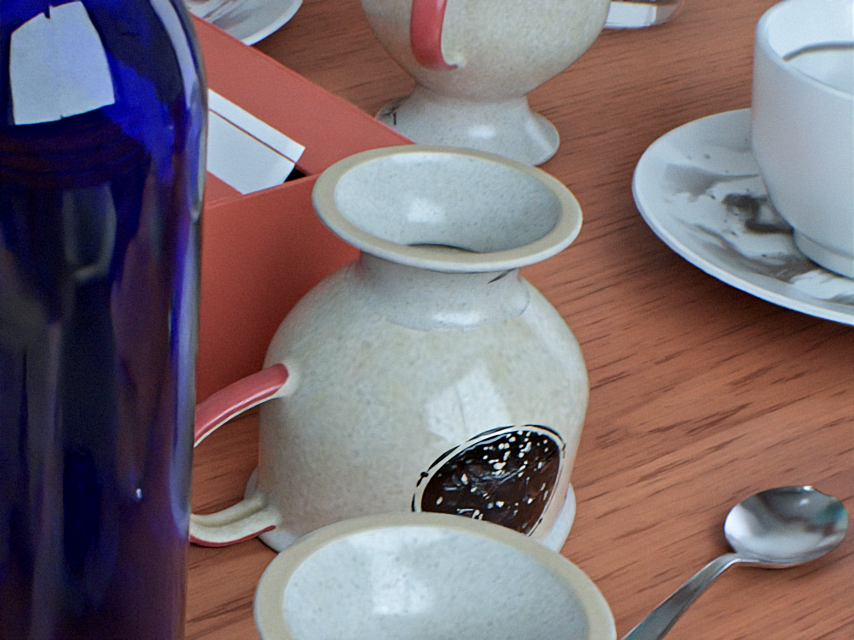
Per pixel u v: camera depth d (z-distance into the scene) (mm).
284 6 755
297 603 378
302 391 506
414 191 519
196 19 639
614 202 694
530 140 713
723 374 610
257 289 568
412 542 394
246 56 619
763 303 645
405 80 762
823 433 588
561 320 521
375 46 785
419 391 494
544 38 670
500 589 389
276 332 526
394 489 503
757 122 632
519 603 387
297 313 520
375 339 499
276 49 778
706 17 823
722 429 587
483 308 498
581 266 658
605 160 718
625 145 728
